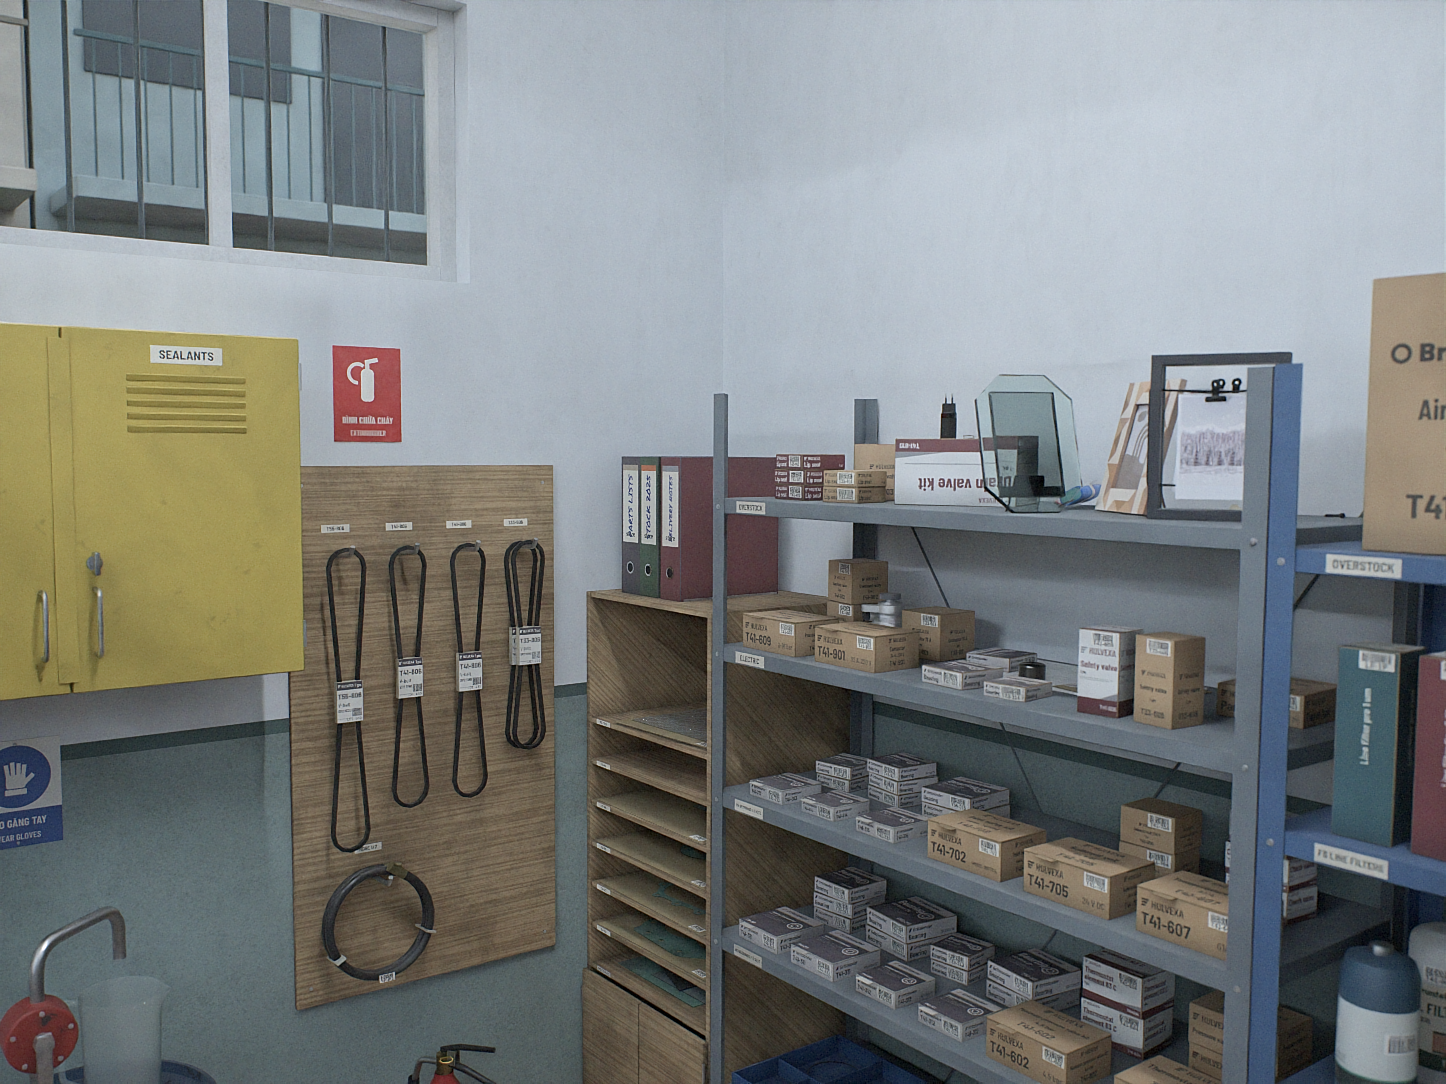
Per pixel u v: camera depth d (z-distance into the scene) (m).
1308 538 1.754
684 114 3.191
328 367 2.703
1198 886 1.901
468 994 2.991
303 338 2.668
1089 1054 2.059
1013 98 2.529
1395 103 1.952
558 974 3.133
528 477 2.980
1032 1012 2.170
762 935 2.620
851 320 2.921
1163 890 1.883
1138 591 2.348
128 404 2.224
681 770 3.004
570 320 3.038
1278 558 1.642
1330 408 2.051
